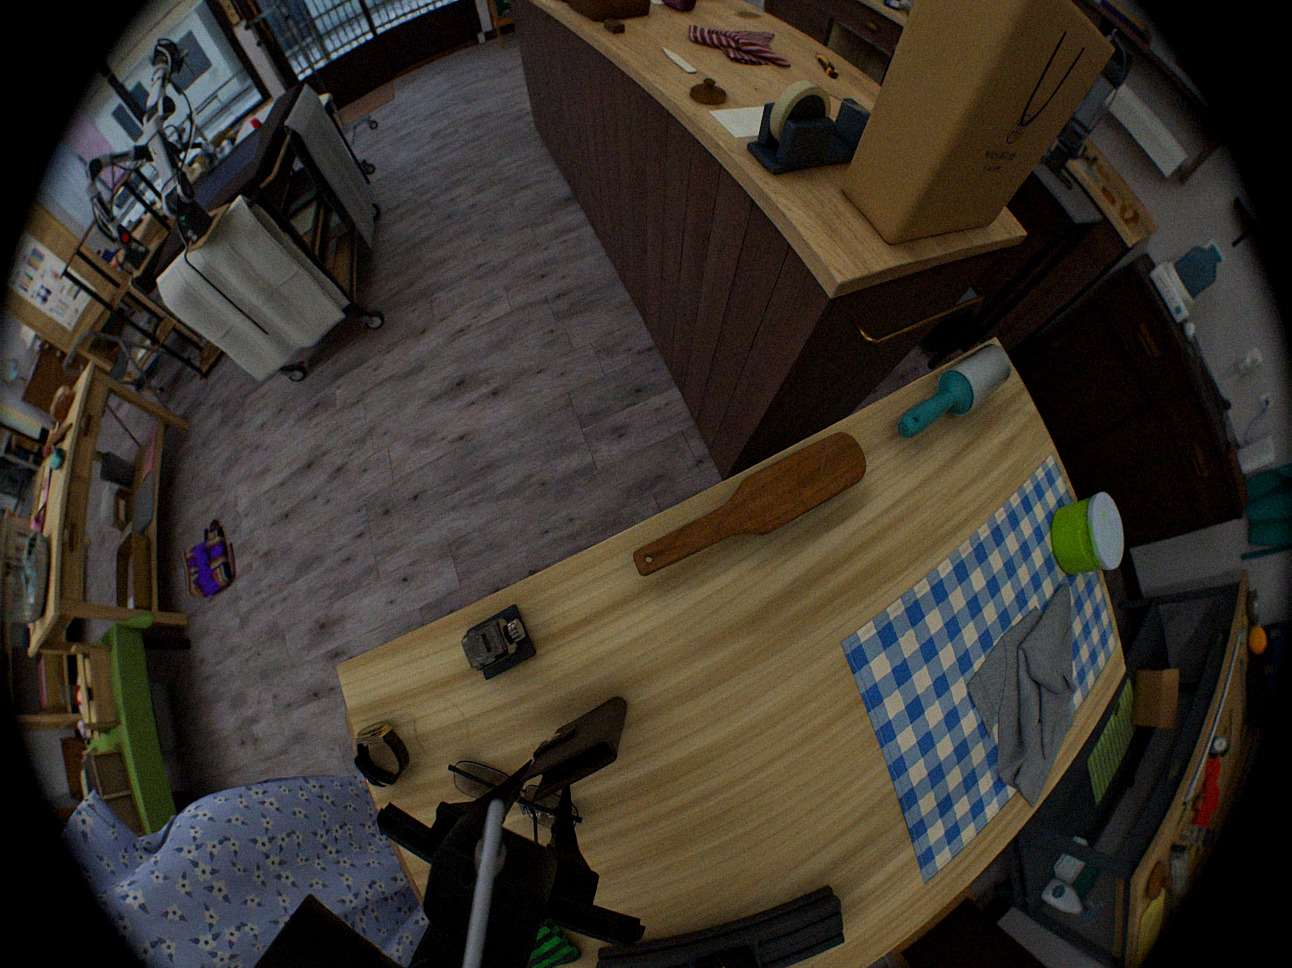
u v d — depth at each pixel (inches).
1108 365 33.05
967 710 12.50
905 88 10.73
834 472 13.69
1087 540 11.81
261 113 33.34
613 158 36.61
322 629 44.76
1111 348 31.70
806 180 17.85
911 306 23.21
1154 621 32.79
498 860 3.88
